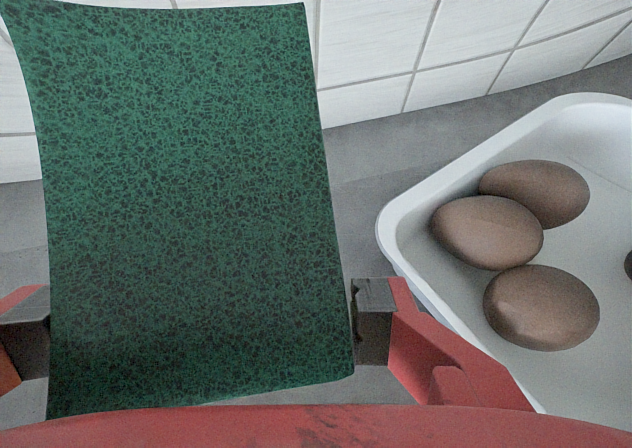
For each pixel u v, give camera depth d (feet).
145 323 0.281
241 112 0.303
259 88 0.306
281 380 0.283
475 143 1.227
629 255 0.964
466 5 0.993
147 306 0.282
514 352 0.906
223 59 0.307
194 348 0.281
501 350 0.907
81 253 0.284
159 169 0.294
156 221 0.290
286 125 0.305
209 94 0.303
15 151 1.040
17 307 0.301
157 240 0.288
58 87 0.297
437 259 1.021
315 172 0.302
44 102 0.295
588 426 0.172
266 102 0.305
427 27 1.012
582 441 0.164
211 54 0.306
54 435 0.172
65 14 0.303
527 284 0.798
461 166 0.972
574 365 0.899
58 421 0.180
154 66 0.303
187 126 0.299
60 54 0.300
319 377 0.285
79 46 0.301
